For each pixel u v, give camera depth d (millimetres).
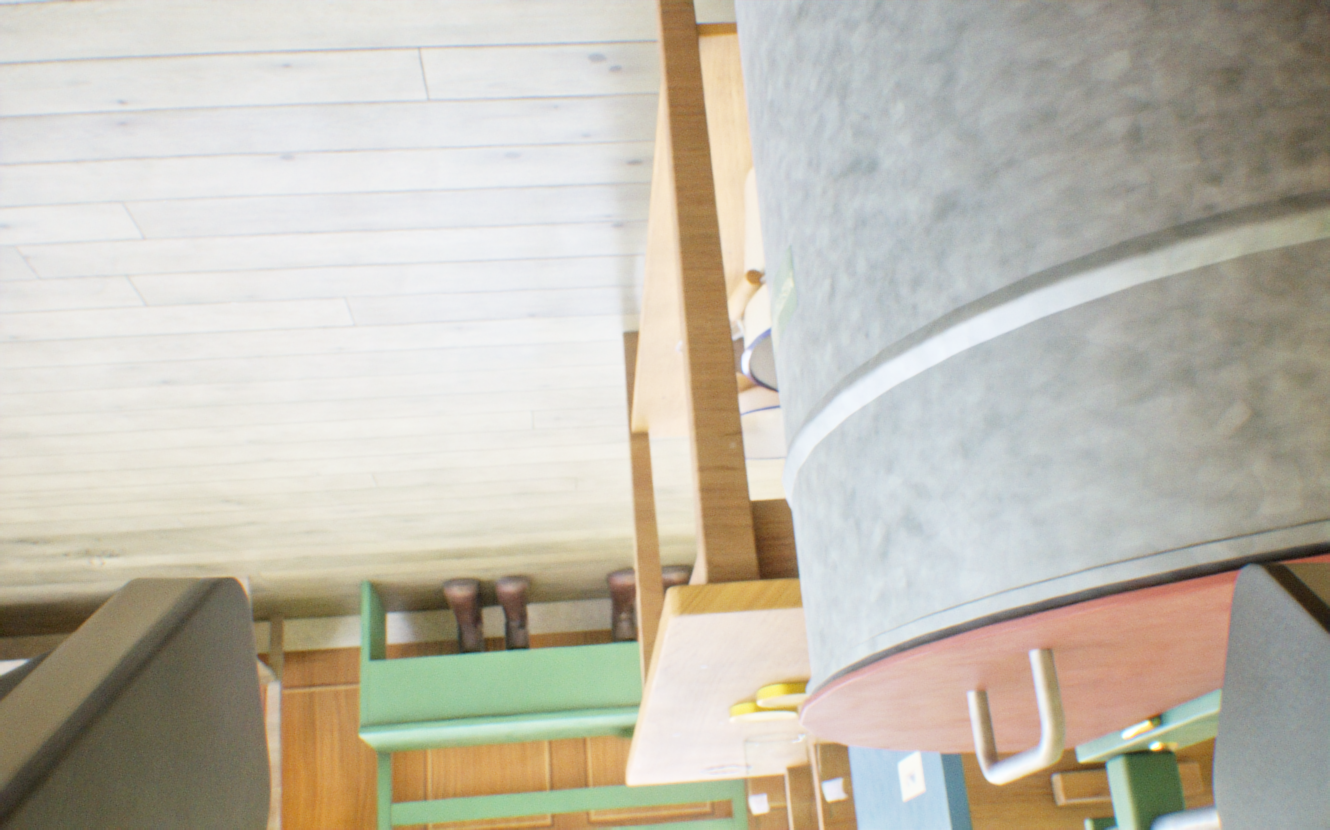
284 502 3204
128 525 3273
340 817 4085
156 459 2873
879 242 508
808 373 555
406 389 2624
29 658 4200
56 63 1611
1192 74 436
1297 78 423
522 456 3034
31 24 1540
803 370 560
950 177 483
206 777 89
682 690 1413
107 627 85
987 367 456
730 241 1746
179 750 85
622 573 3993
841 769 1904
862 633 498
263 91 1700
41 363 2387
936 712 578
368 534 3498
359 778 4128
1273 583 87
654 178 1591
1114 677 524
